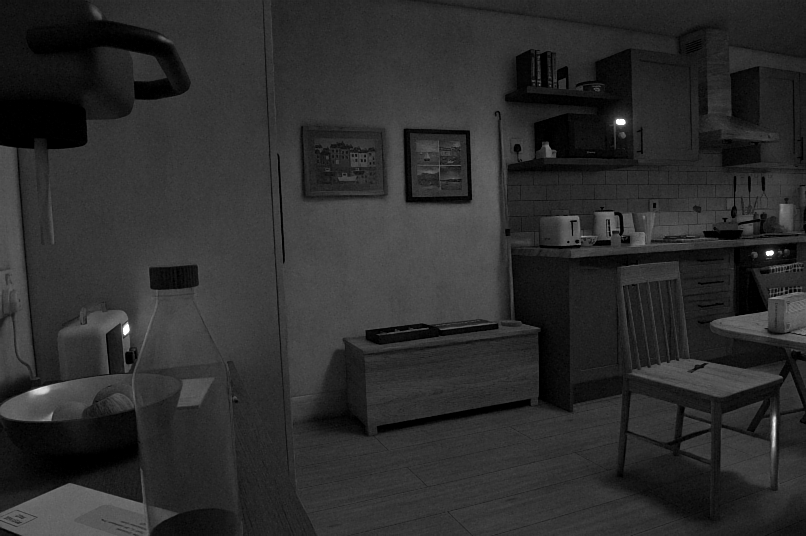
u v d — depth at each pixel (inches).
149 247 52.76
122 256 51.92
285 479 28.31
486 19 138.06
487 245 141.78
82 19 10.54
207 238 54.69
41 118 11.23
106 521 24.17
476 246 140.63
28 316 48.73
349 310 129.29
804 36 169.71
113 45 10.25
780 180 181.98
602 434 111.22
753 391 78.61
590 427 115.36
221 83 54.29
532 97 137.77
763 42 170.66
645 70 141.63
